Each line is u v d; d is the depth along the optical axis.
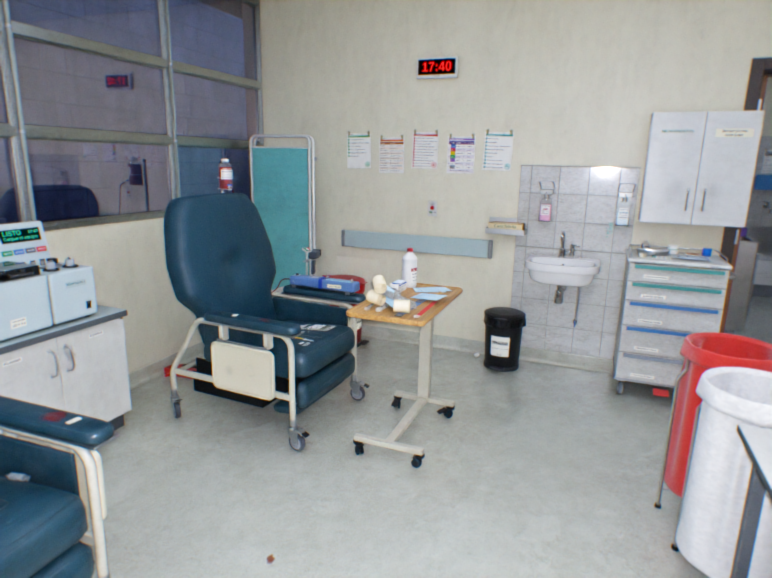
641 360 3.467
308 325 3.274
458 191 4.160
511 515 2.352
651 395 3.618
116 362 2.889
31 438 1.833
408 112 4.179
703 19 3.358
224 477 2.589
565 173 3.838
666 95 3.516
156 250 3.660
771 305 6.082
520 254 4.075
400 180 4.317
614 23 3.542
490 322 3.935
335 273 4.717
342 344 3.118
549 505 2.426
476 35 3.877
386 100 4.225
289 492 2.482
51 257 2.769
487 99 3.939
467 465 2.734
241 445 2.881
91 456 1.652
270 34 4.480
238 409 3.294
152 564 2.027
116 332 2.869
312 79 4.422
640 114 3.593
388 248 4.451
